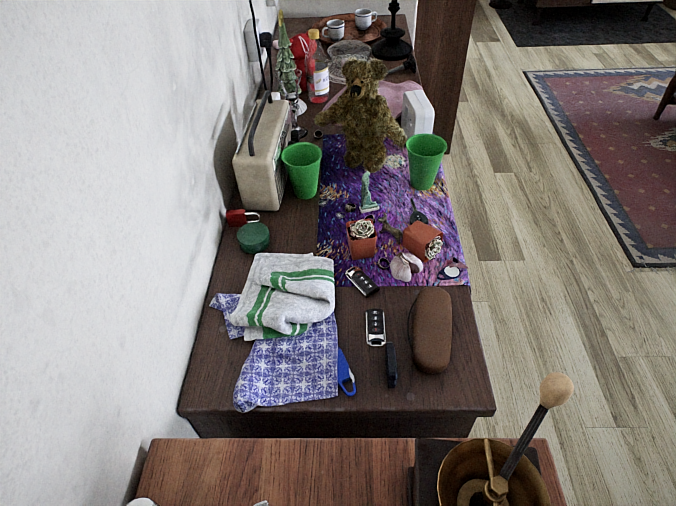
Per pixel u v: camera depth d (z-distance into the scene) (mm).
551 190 2206
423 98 1063
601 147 2418
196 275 794
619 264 1878
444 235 914
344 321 786
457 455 421
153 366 620
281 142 954
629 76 2917
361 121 997
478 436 1428
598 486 1320
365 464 551
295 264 859
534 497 400
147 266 606
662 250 1914
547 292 1795
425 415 689
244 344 762
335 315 795
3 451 356
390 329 772
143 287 594
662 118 2583
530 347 1633
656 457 1368
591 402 1489
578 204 2132
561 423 1446
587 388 1522
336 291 831
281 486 537
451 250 885
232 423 748
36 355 394
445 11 1905
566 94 2795
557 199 2160
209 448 570
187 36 770
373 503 522
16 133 373
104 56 508
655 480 1325
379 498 525
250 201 953
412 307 770
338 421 736
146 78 612
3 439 356
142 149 597
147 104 613
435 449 460
